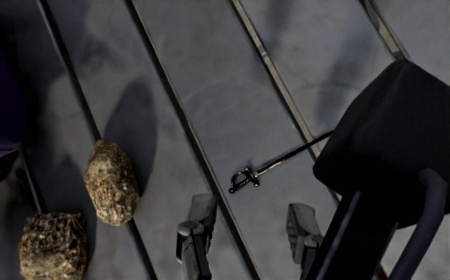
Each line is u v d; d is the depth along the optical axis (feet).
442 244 0.823
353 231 0.323
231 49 1.023
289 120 0.957
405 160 0.277
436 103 0.294
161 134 1.076
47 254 1.066
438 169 0.278
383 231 0.322
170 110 1.073
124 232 1.094
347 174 0.309
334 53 0.931
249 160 0.984
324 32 0.943
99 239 1.120
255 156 0.979
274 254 0.944
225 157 1.006
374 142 0.278
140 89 1.111
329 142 0.336
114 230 1.105
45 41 1.248
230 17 1.031
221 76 1.027
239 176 0.989
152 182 1.075
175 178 1.051
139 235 1.112
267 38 0.992
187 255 0.631
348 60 0.918
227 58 1.025
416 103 0.291
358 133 0.281
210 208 0.757
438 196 0.249
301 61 0.957
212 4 1.053
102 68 1.163
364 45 0.908
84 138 1.166
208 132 1.028
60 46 1.244
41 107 1.233
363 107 0.299
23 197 1.231
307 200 0.926
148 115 1.095
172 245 1.039
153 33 1.110
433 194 0.251
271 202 0.956
